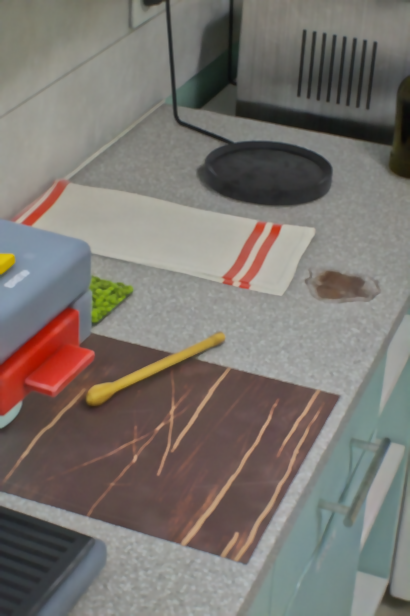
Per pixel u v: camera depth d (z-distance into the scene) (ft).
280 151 6.329
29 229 3.273
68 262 3.155
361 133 6.783
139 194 5.933
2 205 5.499
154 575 3.687
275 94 6.867
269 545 3.829
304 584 4.785
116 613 3.544
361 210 5.911
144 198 5.848
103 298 4.985
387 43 6.531
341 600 5.714
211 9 7.395
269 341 4.852
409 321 6.809
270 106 6.906
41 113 5.657
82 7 5.812
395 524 7.466
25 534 3.589
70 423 4.311
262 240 5.569
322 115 6.820
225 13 7.635
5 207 5.529
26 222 5.558
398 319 5.128
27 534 3.590
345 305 5.125
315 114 6.832
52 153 5.847
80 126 6.067
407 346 6.583
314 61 6.712
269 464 4.171
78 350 3.156
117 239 5.504
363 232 5.711
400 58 6.539
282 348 4.813
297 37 6.691
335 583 5.456
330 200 5.988
